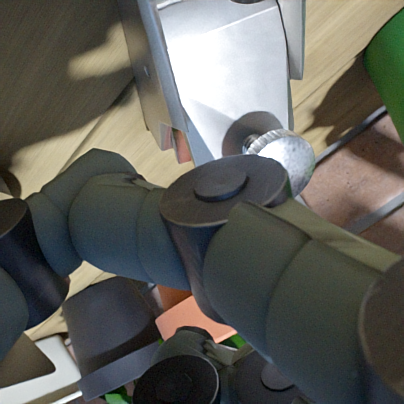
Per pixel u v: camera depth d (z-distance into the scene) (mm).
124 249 62
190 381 78
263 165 58
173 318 282
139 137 224
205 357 83
